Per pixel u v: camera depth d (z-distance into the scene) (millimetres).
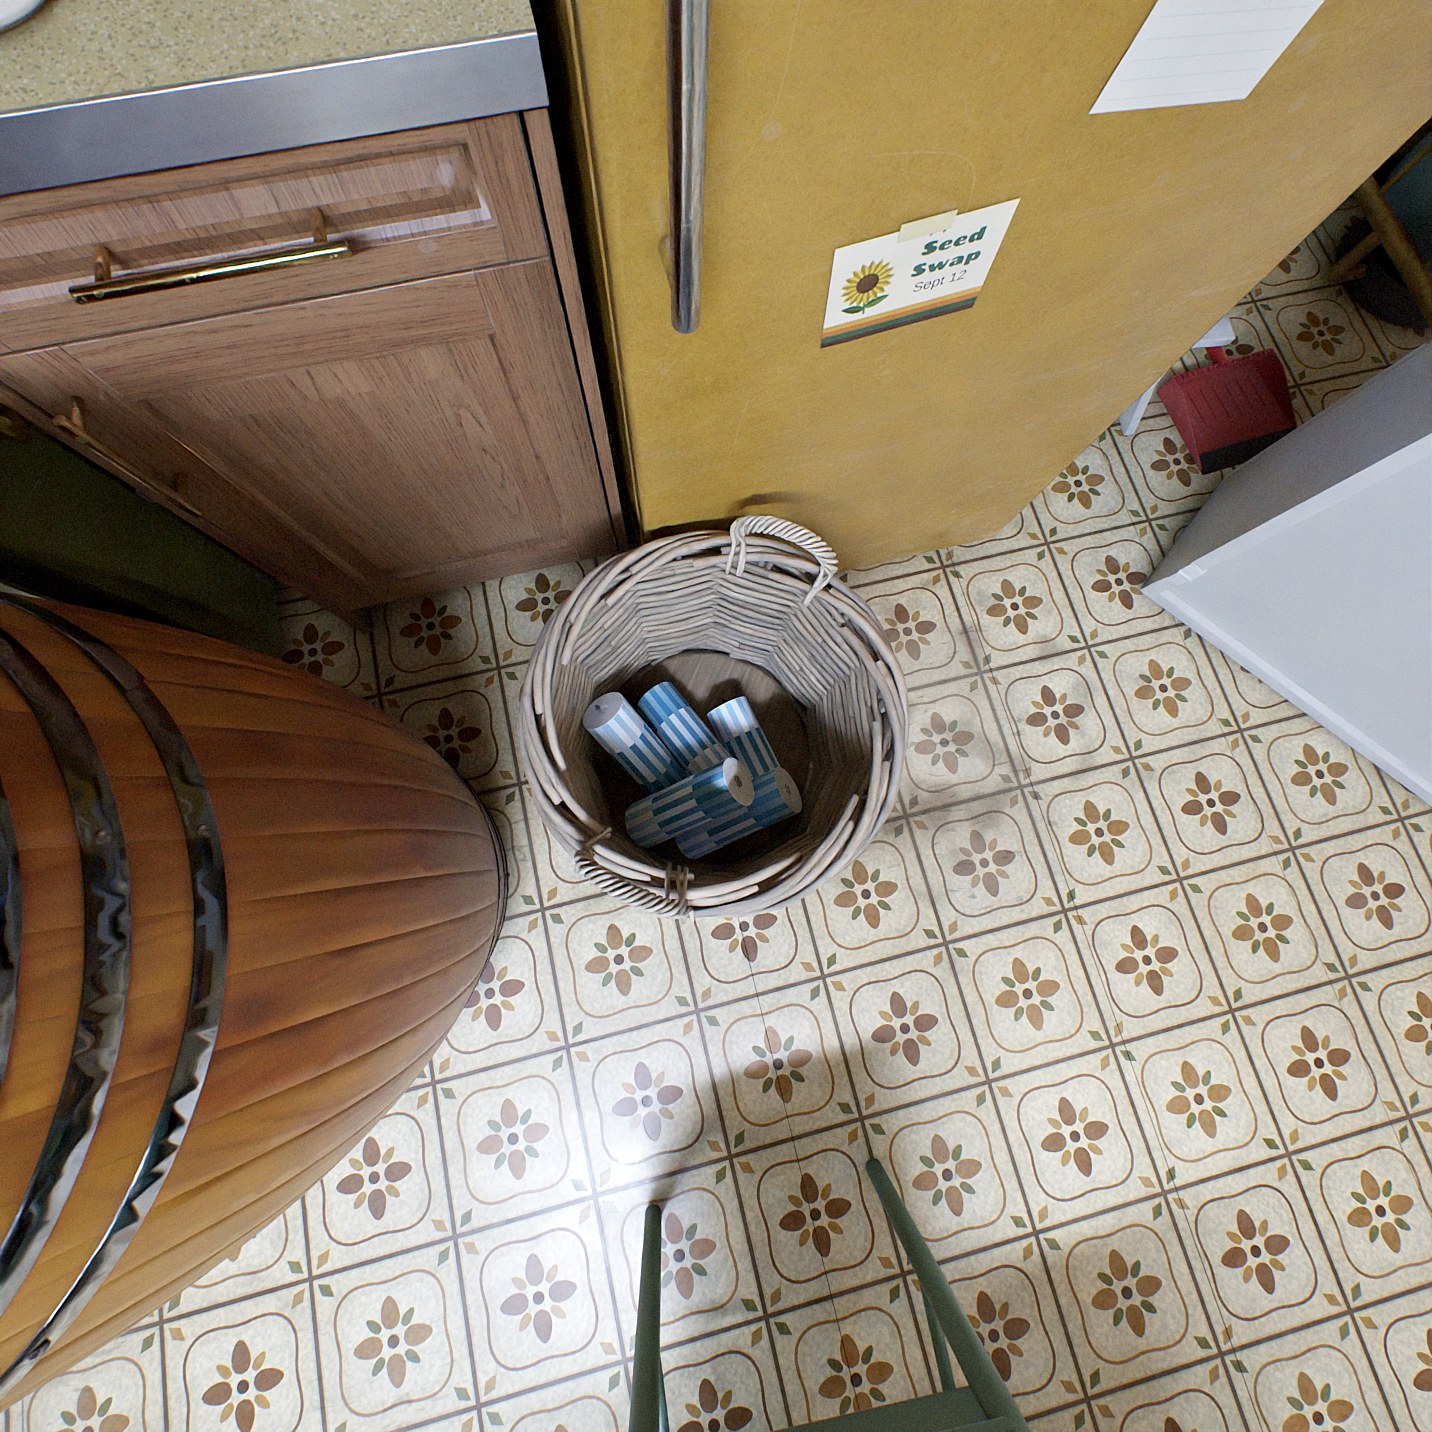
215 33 382
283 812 481
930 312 602
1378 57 462
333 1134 546
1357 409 1031
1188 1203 1053
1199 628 1266
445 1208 1030
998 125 441
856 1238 1032
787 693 1173
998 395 771
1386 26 440
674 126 338
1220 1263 1035
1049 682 1249
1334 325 1453
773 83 382
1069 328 679
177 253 502
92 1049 323
